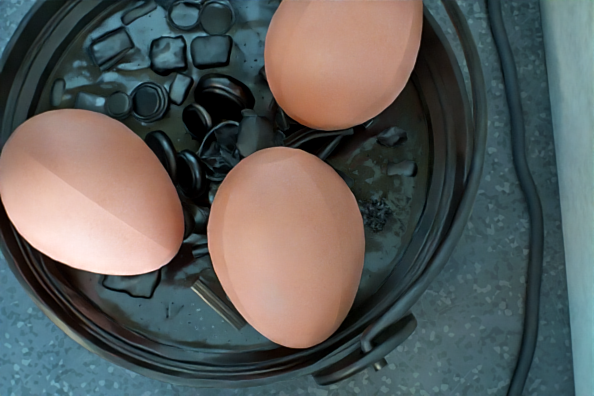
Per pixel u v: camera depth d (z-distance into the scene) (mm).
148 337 415
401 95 437
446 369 457
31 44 425
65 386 455
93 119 383
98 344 392
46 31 428
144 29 443
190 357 403
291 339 383
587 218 429
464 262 467
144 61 440
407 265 410
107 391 454
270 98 437
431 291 464
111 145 376
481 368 457
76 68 439
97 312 407
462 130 411
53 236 374
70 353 458
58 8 428
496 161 476
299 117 400
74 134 374
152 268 394
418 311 462
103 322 405
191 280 421
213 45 437
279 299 368
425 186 429
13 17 489
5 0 491
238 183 372
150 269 394
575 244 448
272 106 424
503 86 483
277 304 370
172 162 413
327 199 368
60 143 371
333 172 381
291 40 384
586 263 432
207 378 390
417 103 436
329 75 381
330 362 388
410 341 459
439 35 414
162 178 389
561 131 464
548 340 460
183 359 401
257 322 381
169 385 455
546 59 483
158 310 418
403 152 432
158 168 390
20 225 380
